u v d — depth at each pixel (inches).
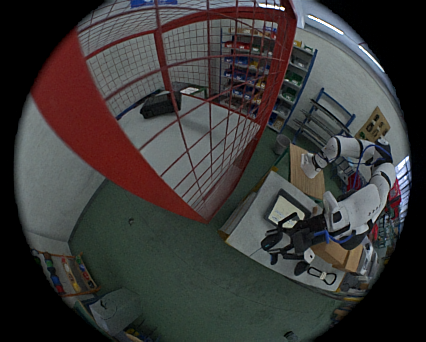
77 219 40.58
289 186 22.91
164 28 11.13
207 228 50.85
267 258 15.85
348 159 47.29
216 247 46.22
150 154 17.80
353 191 5.36
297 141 78.89
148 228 49.57
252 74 66.28
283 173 64.61
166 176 15.81
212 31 45.59
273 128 80.10
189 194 14.56
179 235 48.86
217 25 41.15
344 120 39.20
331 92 35.62
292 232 8.26
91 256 32.60
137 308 19.19
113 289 24.24
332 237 4.65
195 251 45.16
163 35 30.39
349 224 3.80
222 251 45.17
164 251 44.28
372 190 2.62
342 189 55.59
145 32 10.73
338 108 38.42
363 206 3.08
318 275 10.71
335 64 18.39
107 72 25.62
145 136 20.05
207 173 16.01
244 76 64.06
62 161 24.42
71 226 34.15
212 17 7.15
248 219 19.97
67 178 29.95
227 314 24.94
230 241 18.07
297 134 79.90
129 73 36.27
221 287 35.21
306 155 27.67
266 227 18.97
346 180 49.27
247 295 31.51
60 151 21.66
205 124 21.04
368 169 33.04
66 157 26.61
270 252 9.02
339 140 13.13
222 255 44.16
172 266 40.56
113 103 40.42
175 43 40.15
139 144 19.07
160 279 35.94
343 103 32.56
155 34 13.11
